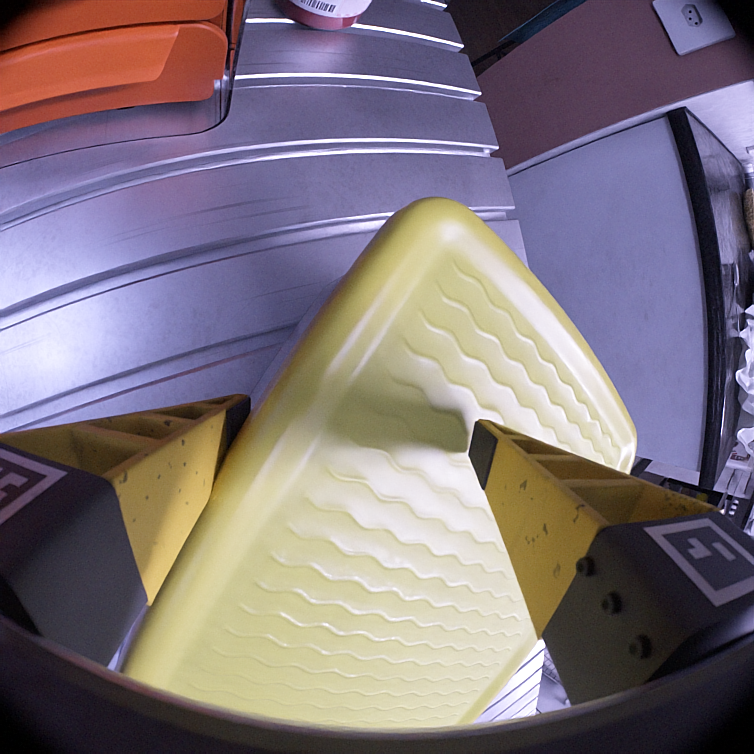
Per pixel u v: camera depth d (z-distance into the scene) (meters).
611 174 0.433
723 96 0.226
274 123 0.168
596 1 0.274
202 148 0.154
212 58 0.112
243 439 0.082
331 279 0.193
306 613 0.094
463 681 0.132
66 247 0.131
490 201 0.236
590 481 0.061
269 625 0.089
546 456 0.076
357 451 0.096
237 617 0.085
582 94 0.384
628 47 0.283
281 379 0.085
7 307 0.120
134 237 0.146
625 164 0.404
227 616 0.083
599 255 0.510
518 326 0.118
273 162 0.171
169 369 0.171
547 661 0.974
